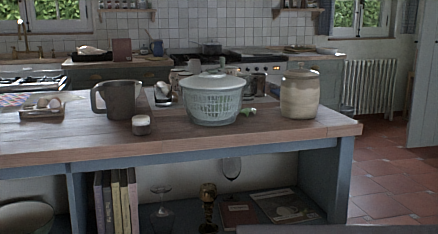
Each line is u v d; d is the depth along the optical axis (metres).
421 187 2.903
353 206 2.625
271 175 1.822
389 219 2.459
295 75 1.413
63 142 1.210
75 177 1.278
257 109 1.610
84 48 3.328
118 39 3.210
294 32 4.221
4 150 1.142
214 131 1.314
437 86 3.605
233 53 3.776
